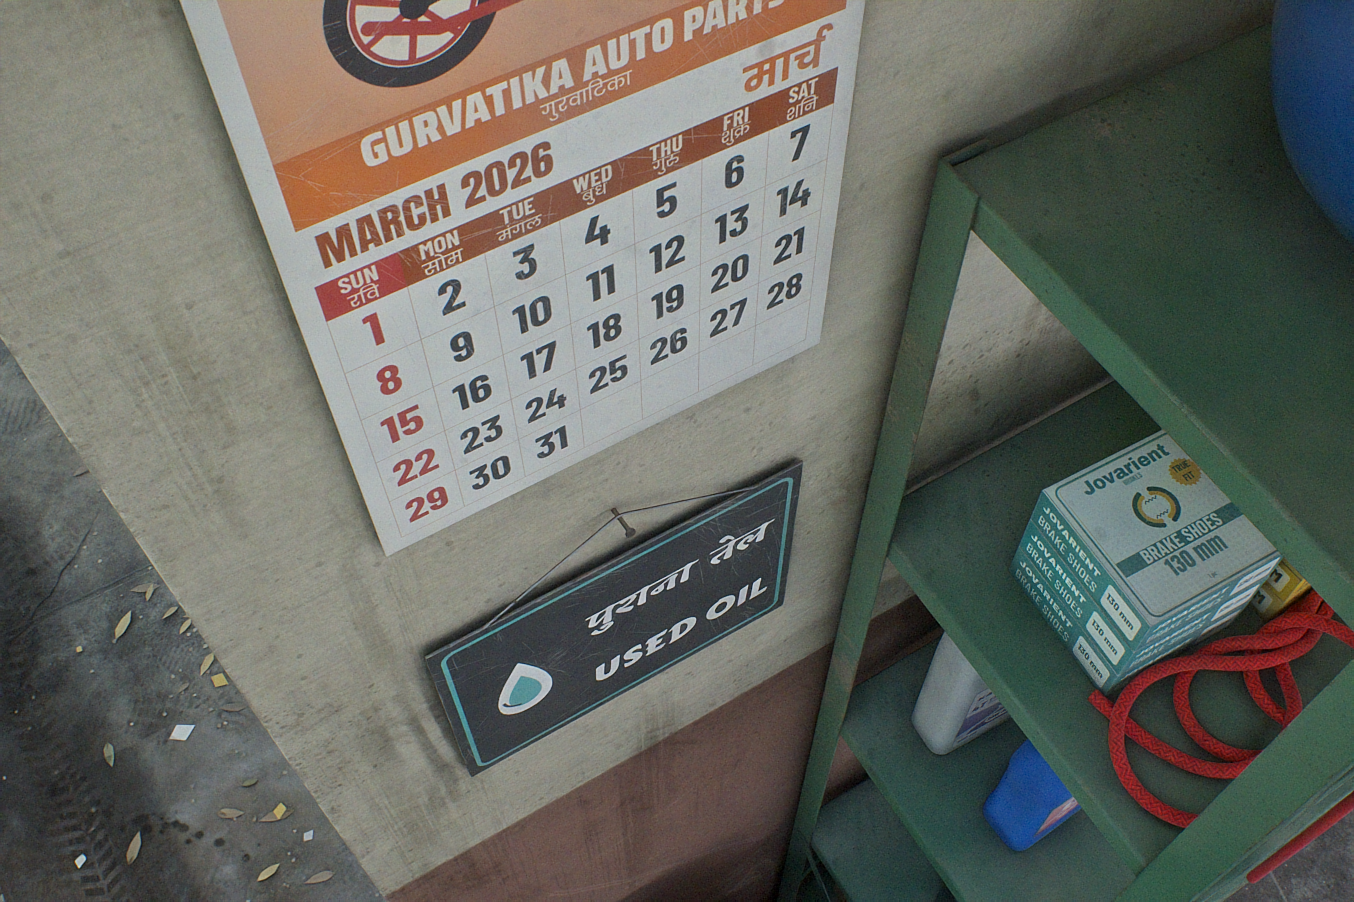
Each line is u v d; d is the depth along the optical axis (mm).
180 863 2176
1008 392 1081
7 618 2424
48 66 437
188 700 2337
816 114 664
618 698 1114
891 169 753
